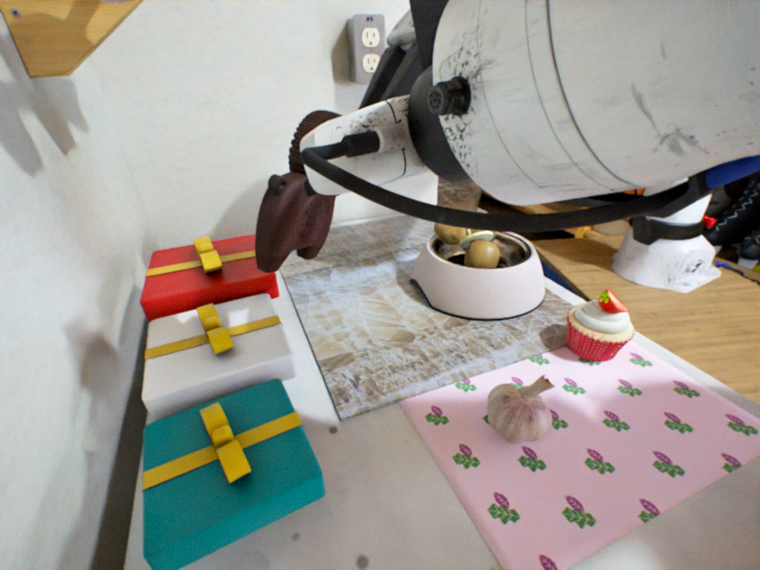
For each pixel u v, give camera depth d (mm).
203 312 363
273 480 244
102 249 451
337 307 547
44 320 293
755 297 783
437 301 525
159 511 230
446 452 342
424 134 167
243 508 229
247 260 467
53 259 329
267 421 285
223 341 327
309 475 246
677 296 796
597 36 87
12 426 232
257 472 250
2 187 279
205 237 479
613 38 85
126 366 441
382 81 398
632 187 118
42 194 336
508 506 299
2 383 232
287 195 325
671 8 76
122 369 426
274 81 695
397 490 314
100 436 339
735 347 654
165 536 217
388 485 318
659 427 358
